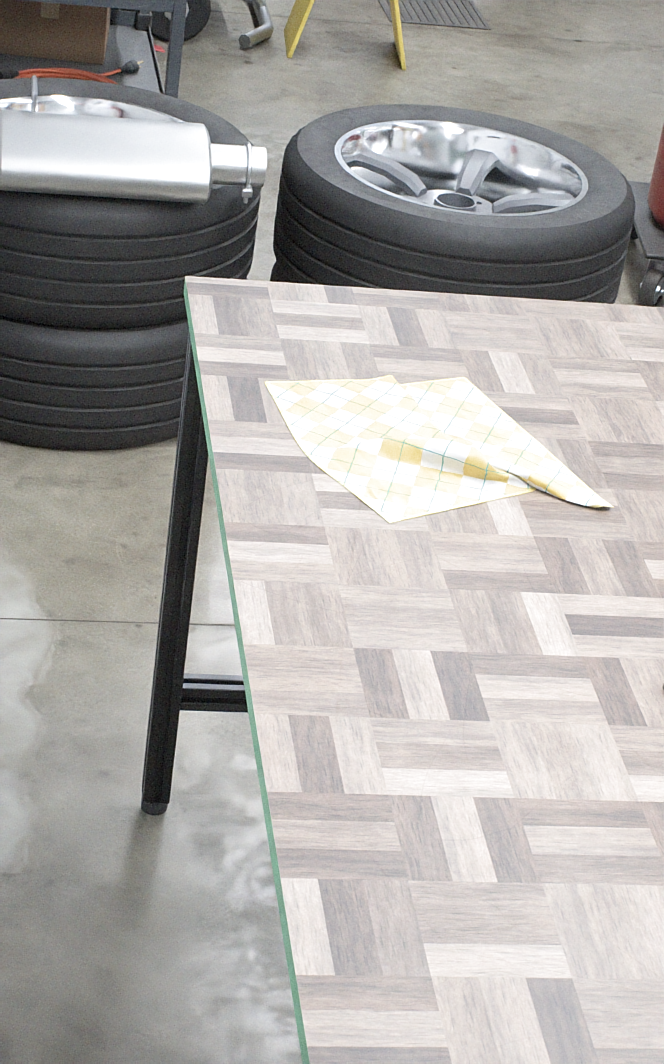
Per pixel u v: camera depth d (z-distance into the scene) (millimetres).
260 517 2095
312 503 2132
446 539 2103
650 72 6278
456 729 1820
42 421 3766
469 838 1691
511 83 6021
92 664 3250
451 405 2362
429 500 2165
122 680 3223
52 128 3546
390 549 2072
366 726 1808
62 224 3576
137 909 2774
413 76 5966
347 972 1538
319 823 1684
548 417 2368
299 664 1877
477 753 1794
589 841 1707
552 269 3764
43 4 5109
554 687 1896
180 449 2653
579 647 1959
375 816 1701
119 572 3490
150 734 2876
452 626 1964
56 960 2672
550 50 6347
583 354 2528
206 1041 2581
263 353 2421
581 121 5804
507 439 2306
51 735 3080
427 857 1664
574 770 1790
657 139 5751
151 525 3635
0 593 3391
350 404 2330
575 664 1933
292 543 2059
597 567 2091
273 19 6273
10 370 3724
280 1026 2619
